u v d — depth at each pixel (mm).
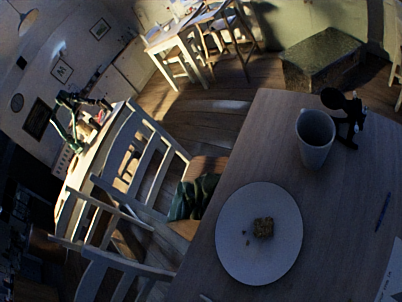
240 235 351
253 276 297
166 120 2141
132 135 701
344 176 273
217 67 2062
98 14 2165
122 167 2303
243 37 1966
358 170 255
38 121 1998
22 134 1777
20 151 1860
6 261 2423
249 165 412
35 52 1481
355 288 185
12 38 735
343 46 765
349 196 254
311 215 291
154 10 2114
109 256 483
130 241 1628
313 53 903
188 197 782
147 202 796
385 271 151
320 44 895
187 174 923
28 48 1315
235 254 339
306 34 1175
